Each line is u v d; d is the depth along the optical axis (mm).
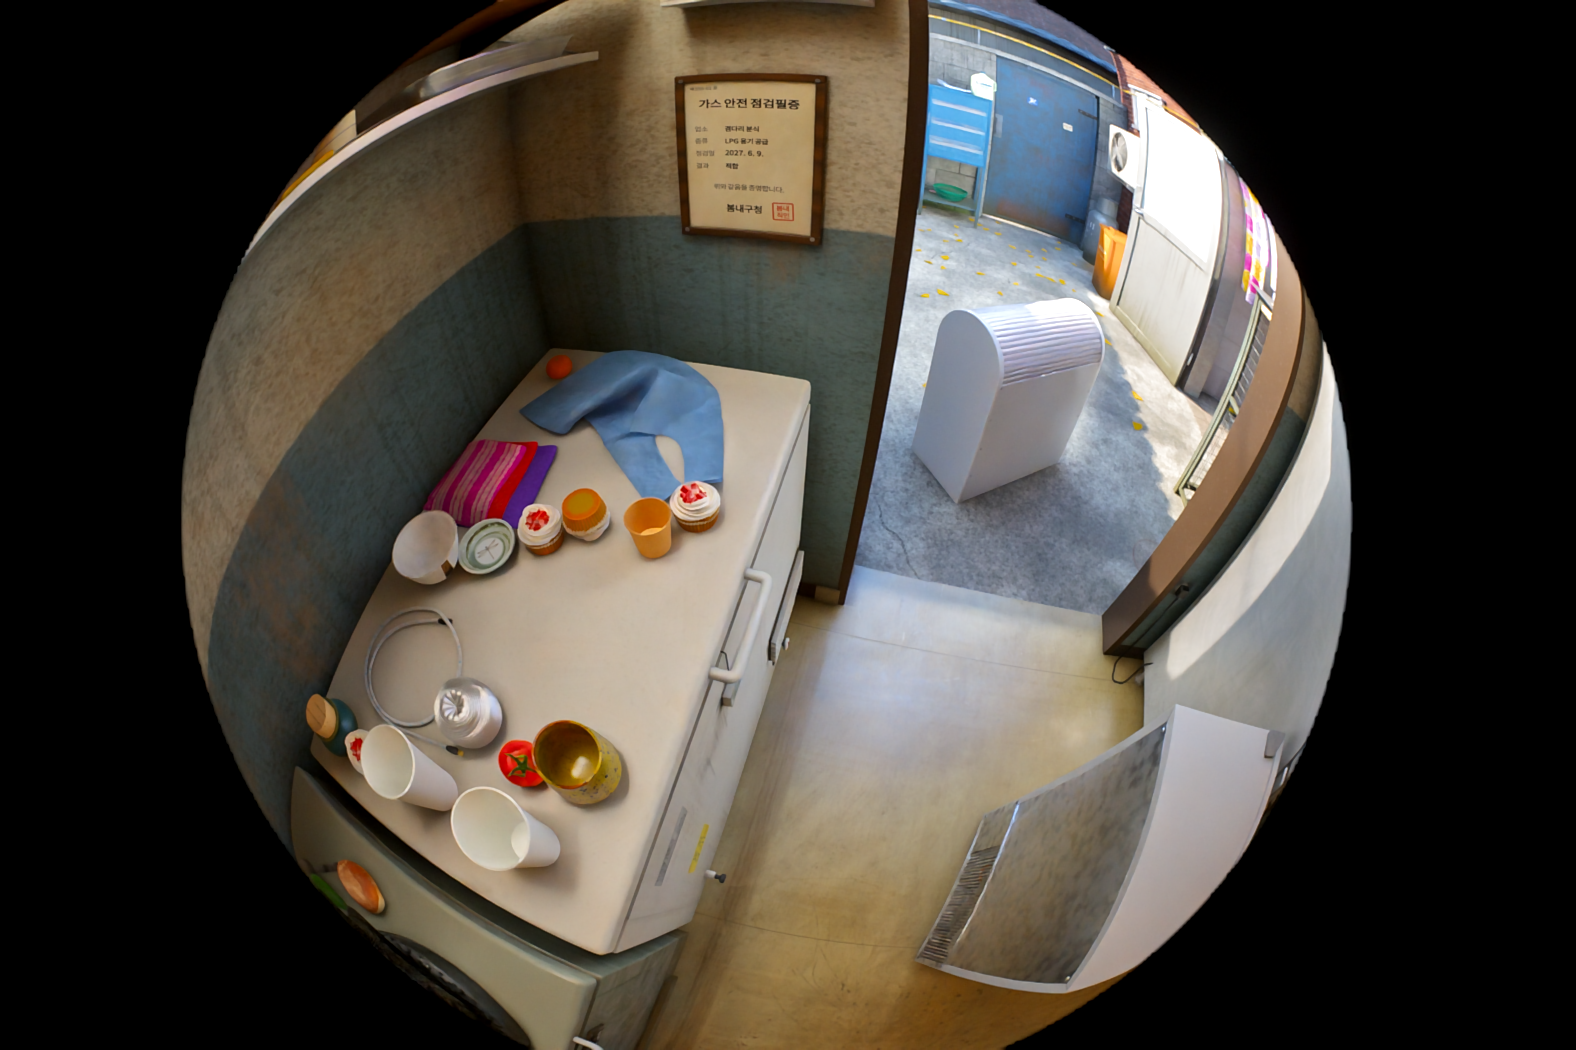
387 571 701
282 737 458
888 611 1636
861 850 1182
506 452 818
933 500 1910
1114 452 2104
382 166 458
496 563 706
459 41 356
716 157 732
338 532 642
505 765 491
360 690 570
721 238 863
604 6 463
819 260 854
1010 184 3668
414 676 597
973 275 3122
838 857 1172
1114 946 316
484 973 313
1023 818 930
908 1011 812
